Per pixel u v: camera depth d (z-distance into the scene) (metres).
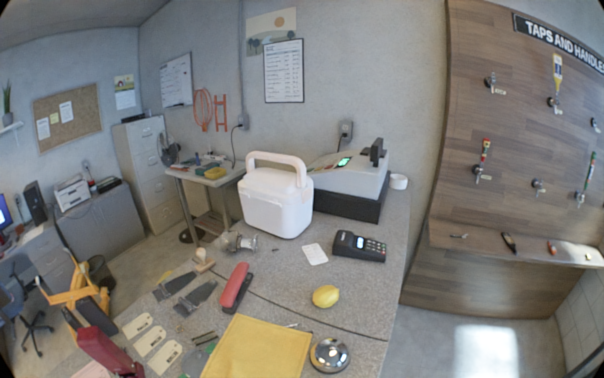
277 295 0.516
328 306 0.463
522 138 0.696
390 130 1.145
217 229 1.797
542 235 0.747
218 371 0.308
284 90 1.327
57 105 1.153
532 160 0.695
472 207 0.950
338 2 0.957
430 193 1.163
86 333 0.175
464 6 0.594
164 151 1.755
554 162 0.615
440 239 0.905
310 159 1.445
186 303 0.447
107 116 1.804
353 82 1.131
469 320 1.124
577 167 0.520
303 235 0.754
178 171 1.537
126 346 0.301
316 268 0.607
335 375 0.315
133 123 1.709
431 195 1.120
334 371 0.310
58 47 0.906
